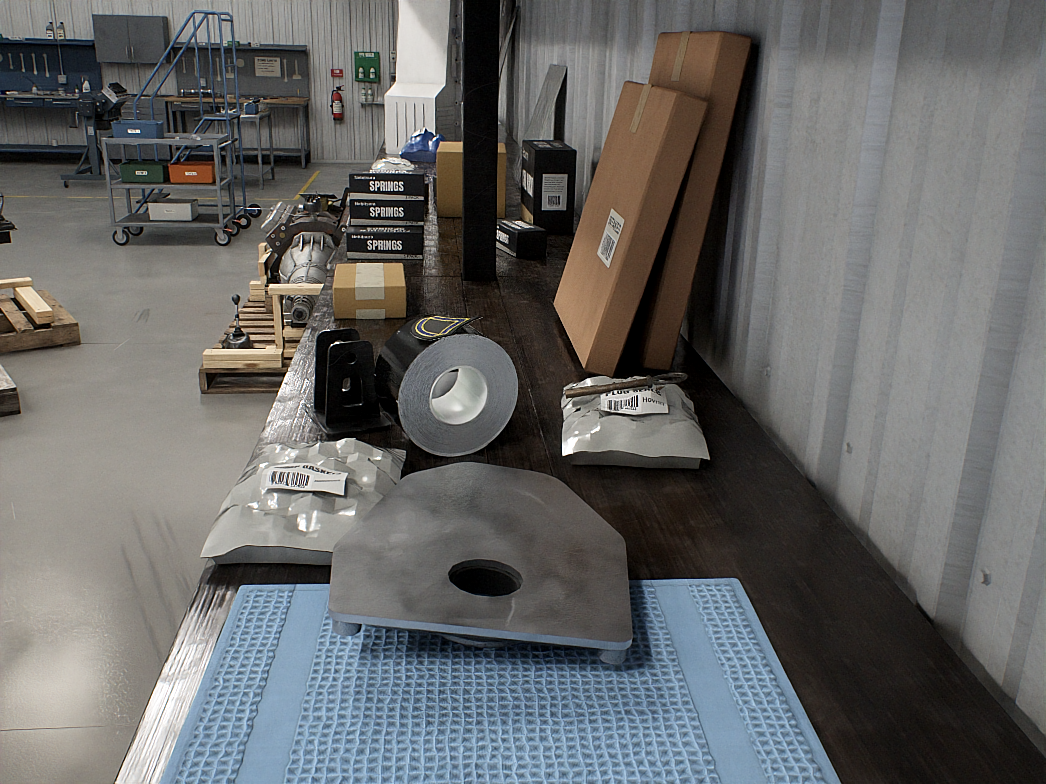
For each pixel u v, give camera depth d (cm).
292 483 89.2
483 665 73.1
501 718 67.4
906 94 90.1
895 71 91.9
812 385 112.4
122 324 612.3
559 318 166.1
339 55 1367.6
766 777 62.6
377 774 62.0
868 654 76.1
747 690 71.0
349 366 115.6
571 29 289.1
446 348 105.5
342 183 1220.1
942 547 80.5
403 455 104.7
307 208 560.4
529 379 135.9
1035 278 71.2
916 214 88.2
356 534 81.6
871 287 97.5
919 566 88.4
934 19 83.7
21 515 369.4
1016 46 73.3
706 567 88.1
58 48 1325.4
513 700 69.3
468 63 177.5
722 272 144.7
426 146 370.0
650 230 129.7
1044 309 70.2
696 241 133.9
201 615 79.0
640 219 129.1
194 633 76.6
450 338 105.4
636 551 90.6
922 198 87.3
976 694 71.7
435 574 76.8
